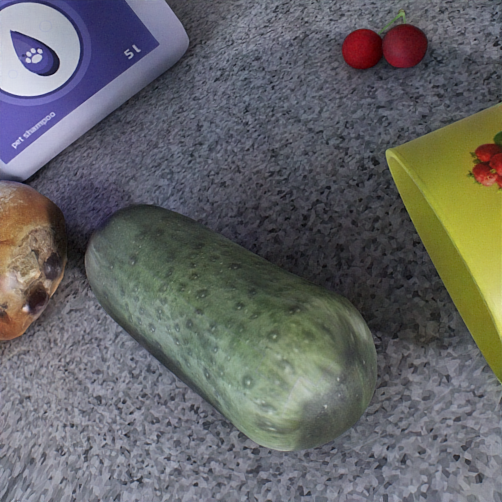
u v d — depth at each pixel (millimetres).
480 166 119
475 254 107
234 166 275
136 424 191
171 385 200
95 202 309
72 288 266
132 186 304
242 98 315
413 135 234
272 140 275
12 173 351
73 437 194
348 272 202
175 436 181
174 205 275
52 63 331
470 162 121
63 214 316
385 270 195
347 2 335
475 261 106
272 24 359
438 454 136
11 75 322
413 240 199
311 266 211
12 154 344
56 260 270
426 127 234
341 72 289
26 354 244
